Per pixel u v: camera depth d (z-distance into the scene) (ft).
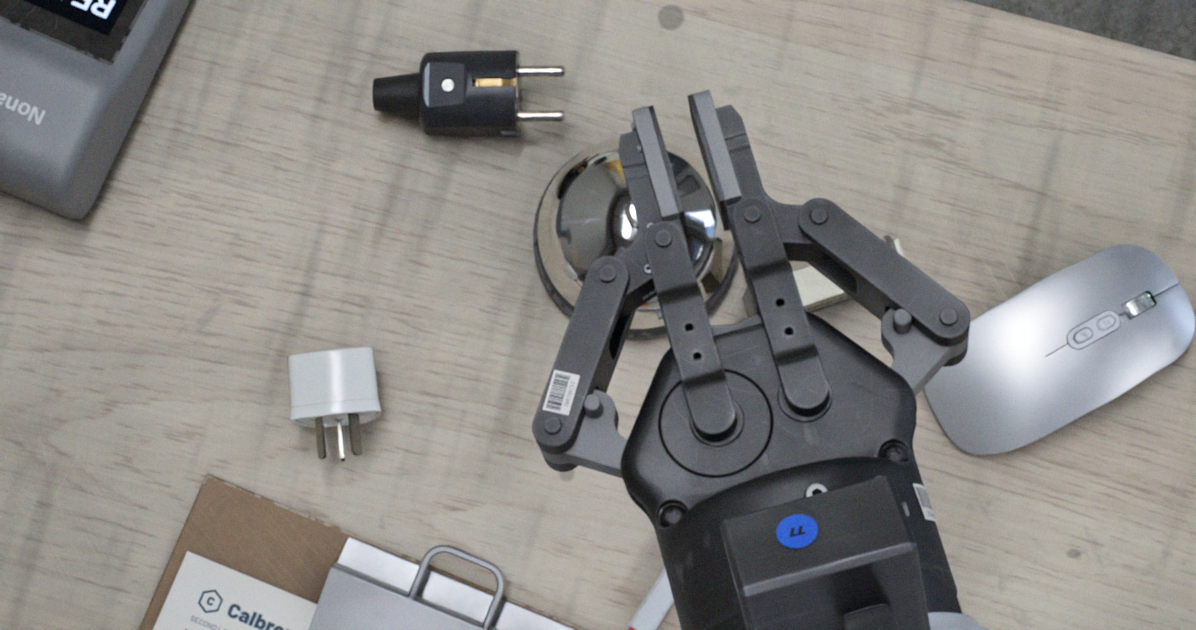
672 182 2.241
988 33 3.284
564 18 3.282
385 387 3.186
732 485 2.125
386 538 3.153
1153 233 3.236
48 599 3.134
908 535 1.760
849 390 2.144
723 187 2.233
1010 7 6.638
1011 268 3.225
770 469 2.126
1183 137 3.260
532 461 3.170
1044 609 3.144
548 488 3.164
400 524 3.156
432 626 3.079
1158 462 3.180
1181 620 3.143
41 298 3.206
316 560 3.136
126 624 3.129
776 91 3.267
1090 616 3.143
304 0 3.284
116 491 3.160
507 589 3.142
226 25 3.276
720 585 2.033
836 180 3.245
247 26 3.276
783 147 3.253
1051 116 3.264
